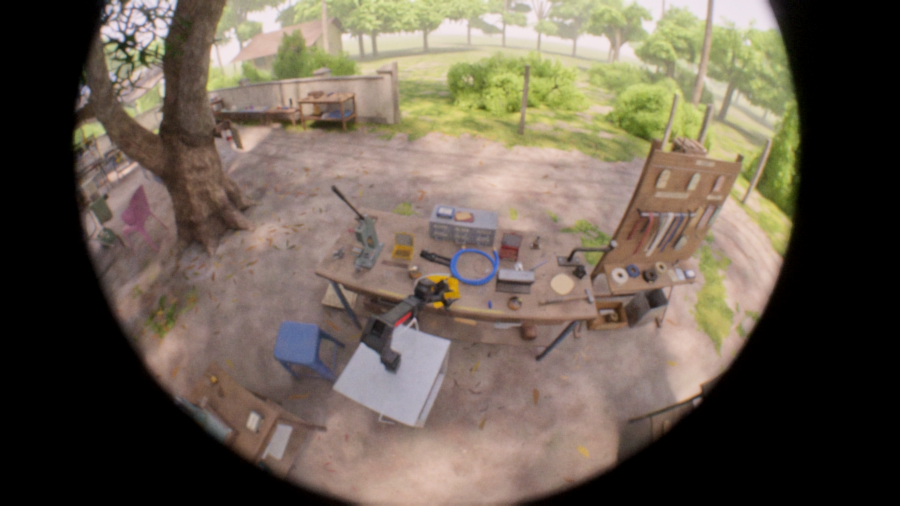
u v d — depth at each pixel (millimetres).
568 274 1132
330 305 1726
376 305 1449
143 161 1340
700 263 1601
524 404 987
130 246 1401
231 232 2319
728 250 1564
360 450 696
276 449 467
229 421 351
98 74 610
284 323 1137
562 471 465
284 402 885
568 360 1224
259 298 1638
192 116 1762
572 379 1078
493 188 3297
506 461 627
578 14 24303
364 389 685
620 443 496
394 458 673
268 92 5900
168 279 1438
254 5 16431
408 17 16903
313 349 1023
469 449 738
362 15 15057
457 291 1096
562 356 1266
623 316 1352
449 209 1437
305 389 1024
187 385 633
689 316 1150
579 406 873
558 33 26753
